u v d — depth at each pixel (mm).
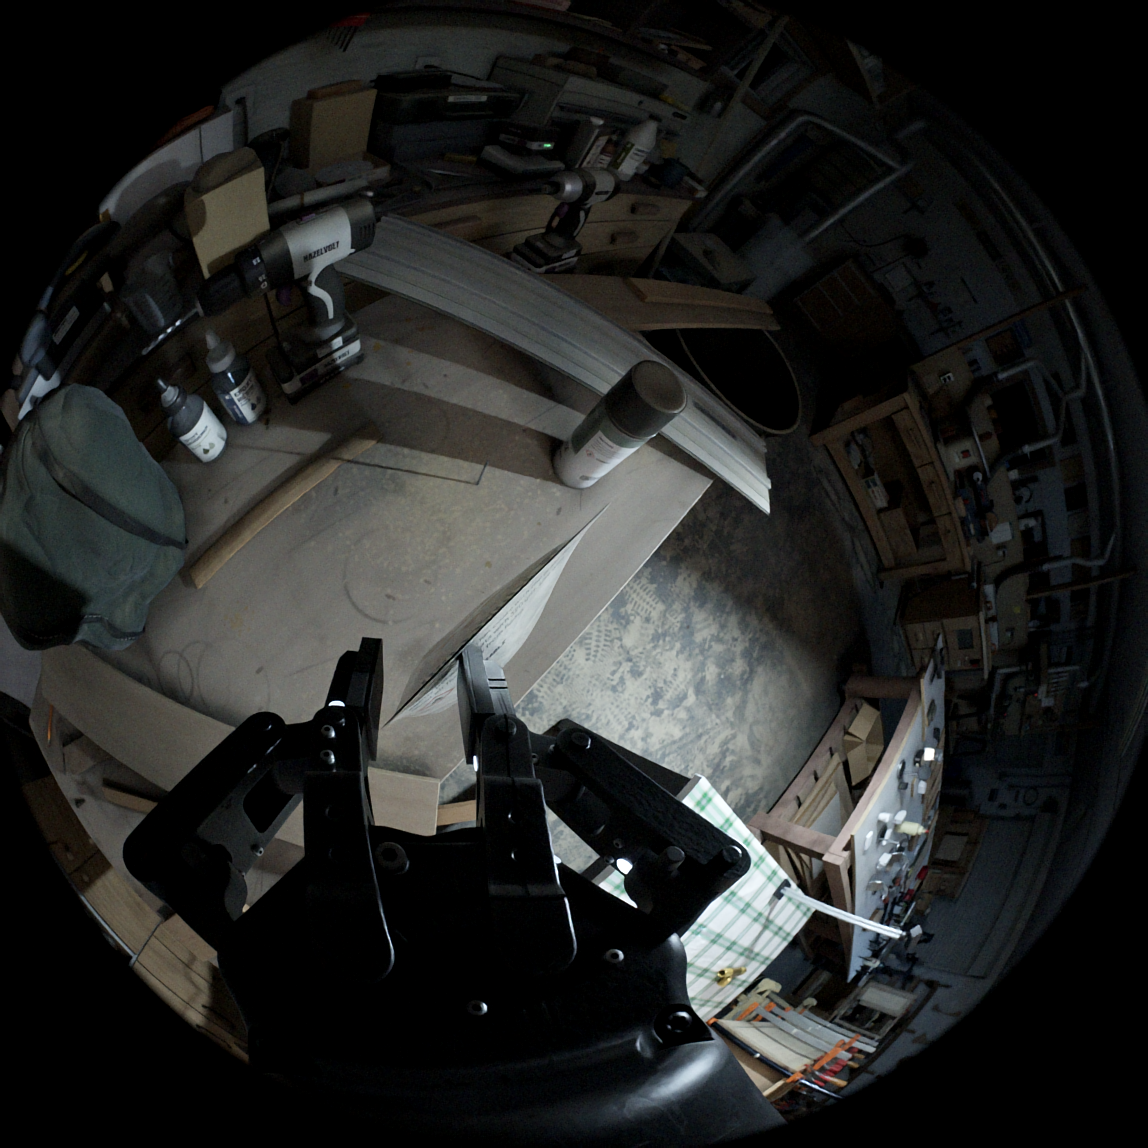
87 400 79
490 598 190
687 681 1513
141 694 210
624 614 1445
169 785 201
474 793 1123
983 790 2619
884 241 1782
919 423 1481
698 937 568
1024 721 1684
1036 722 1572
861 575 2272
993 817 2059
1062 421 725
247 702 296
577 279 529
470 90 295
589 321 491
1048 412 1254
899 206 1327
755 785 1596
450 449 435
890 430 2101
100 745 148
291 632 333
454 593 413
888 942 1203
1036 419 1456
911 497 2254
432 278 361
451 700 180
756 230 1761
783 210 1602
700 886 59
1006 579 1661
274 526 340
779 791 1664
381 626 376
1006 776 2345
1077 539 1361
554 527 472
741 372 1251
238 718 287
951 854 1958
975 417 1421
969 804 2697
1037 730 1555
